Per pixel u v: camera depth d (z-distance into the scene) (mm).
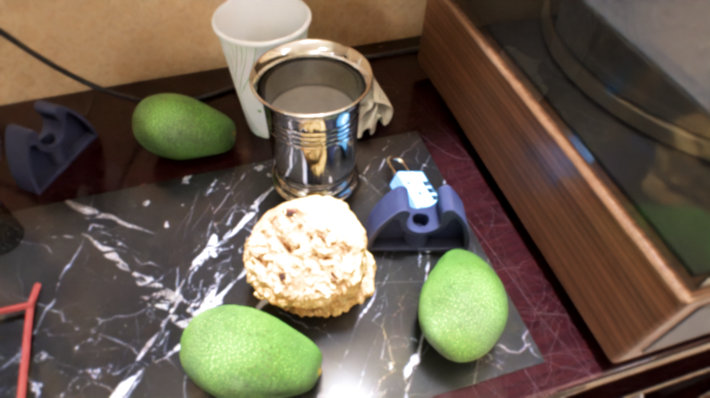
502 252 384
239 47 375
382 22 560
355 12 540
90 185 424
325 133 346
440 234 382
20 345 333
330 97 405
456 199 355
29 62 481
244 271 371
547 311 353
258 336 280
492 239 392
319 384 319
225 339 275
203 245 385
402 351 333
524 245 389
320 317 348
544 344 338
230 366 271
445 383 320
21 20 448
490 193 422
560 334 342
